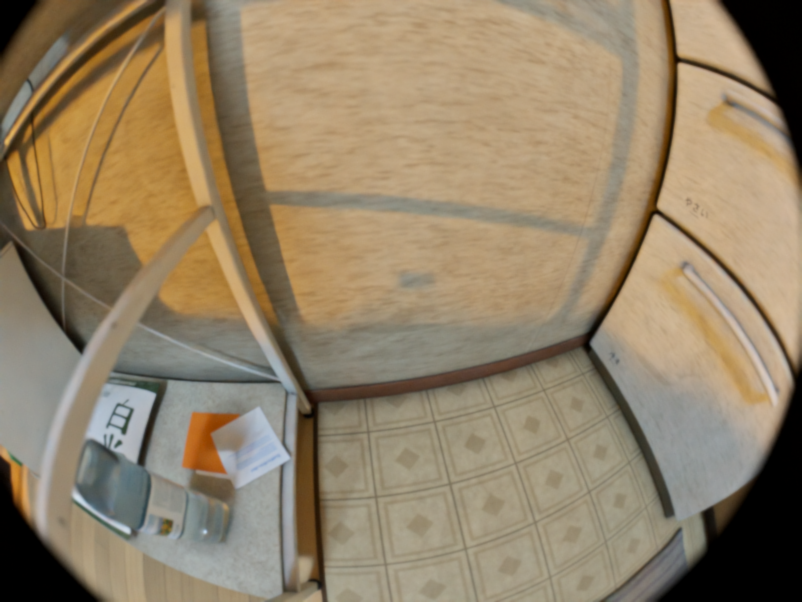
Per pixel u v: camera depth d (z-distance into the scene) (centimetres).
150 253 30.9
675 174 25.5
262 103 23.2
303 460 46.0
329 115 25.2
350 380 54.2
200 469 30.7
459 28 20.2
